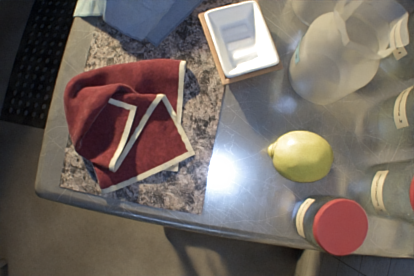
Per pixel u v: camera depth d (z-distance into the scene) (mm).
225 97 568
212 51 538
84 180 552
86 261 1398
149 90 557
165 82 556
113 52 576
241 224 546
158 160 548
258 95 569
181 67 554
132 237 1411
